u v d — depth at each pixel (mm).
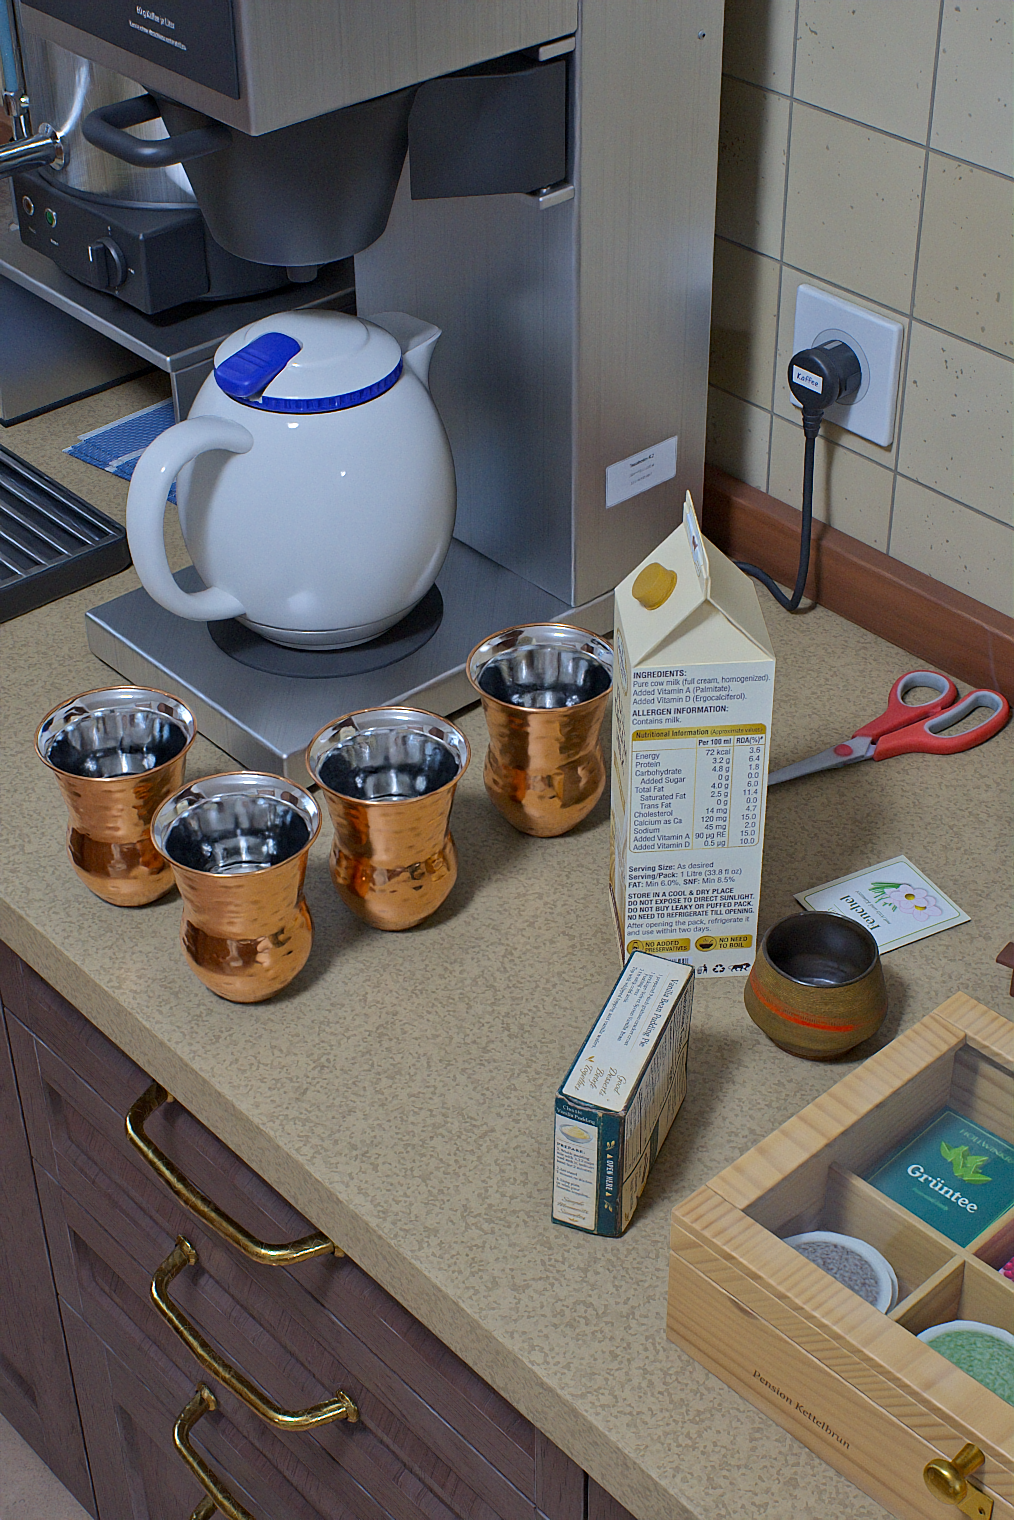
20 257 1684
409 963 1293
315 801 1233
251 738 1403
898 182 1401
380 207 1311
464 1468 1276
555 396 1427
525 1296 1103
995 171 1343
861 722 1470
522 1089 1213
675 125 1365
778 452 1579
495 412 1481
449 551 1564
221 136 1239
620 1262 1119
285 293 1631
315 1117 1199
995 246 1365
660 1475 1022
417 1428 1303
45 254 1636
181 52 1177
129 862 1298
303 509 1367
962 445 1449
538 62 1285
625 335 1418
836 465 1541
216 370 1364
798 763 1424
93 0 1220
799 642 1543
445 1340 1128
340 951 1302
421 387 1415
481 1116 1198
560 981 1279
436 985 1278
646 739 1181
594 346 1403
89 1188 1560
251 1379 1473
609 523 1488
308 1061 1232
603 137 1329
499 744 1341
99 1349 1687
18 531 1661
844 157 1426
